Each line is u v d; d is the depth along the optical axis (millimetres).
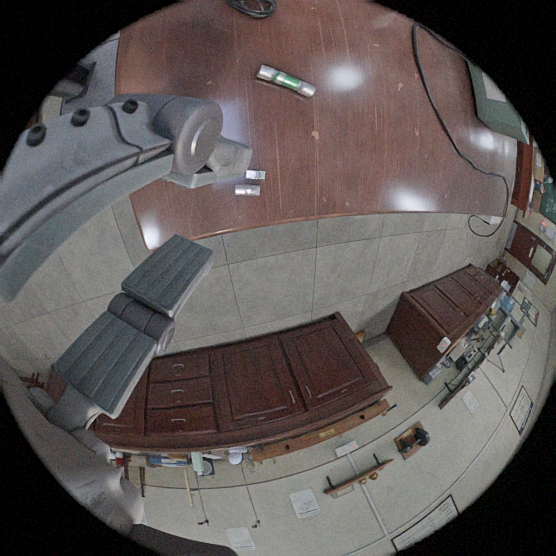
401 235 1480
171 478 1053
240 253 1184
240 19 56
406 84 119
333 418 1011
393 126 157
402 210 233
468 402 1270
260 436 962
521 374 1047
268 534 653
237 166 56
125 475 751
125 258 958
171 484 996
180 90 97
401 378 1843
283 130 145
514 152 205
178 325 1362
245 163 62
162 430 926
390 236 1449
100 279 958
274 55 94
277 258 1279
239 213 182
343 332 1571
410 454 1087
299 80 108
